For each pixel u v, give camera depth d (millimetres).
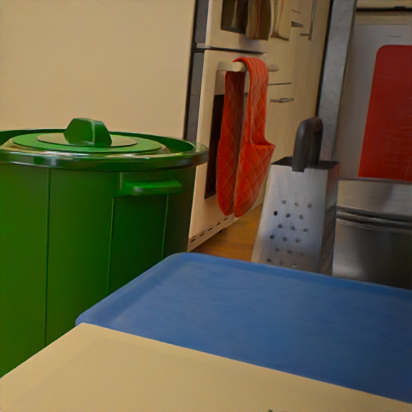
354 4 1214
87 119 910
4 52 1789
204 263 605
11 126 1828
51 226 807
